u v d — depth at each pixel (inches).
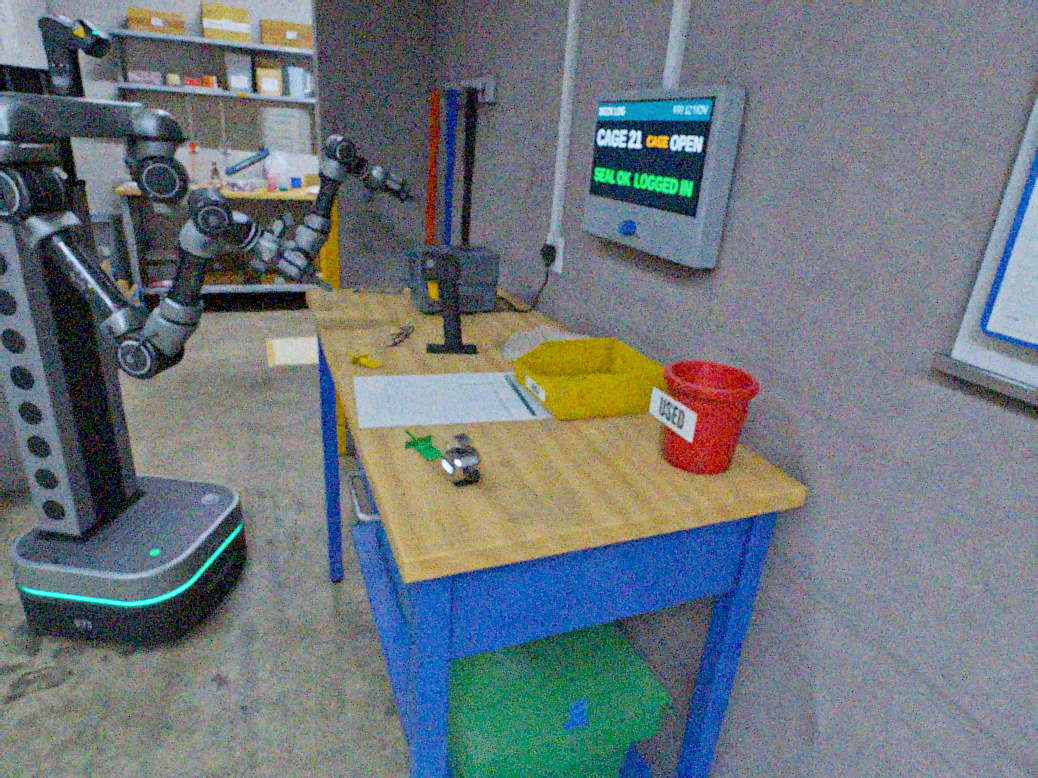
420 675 29.04
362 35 86.45
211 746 56.18
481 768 36.82
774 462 35.84
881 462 29.49
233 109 184.56
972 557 25.89
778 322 34.72
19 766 53.01
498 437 36.41
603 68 49.28
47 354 58.93
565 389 43.66
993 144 23.89
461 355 49.44
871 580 30.49
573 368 46.81
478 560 26.79
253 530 86.40
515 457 34.27
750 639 38.87
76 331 62.20
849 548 31.54
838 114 30.10
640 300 47.15
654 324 45.72
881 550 29.85
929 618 27.85
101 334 65.68
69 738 55.78
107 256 163.04
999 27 23.33
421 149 94.93
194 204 45.17
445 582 27.56
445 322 49.11
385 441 34.93
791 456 34.63
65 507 64.23
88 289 49.37
